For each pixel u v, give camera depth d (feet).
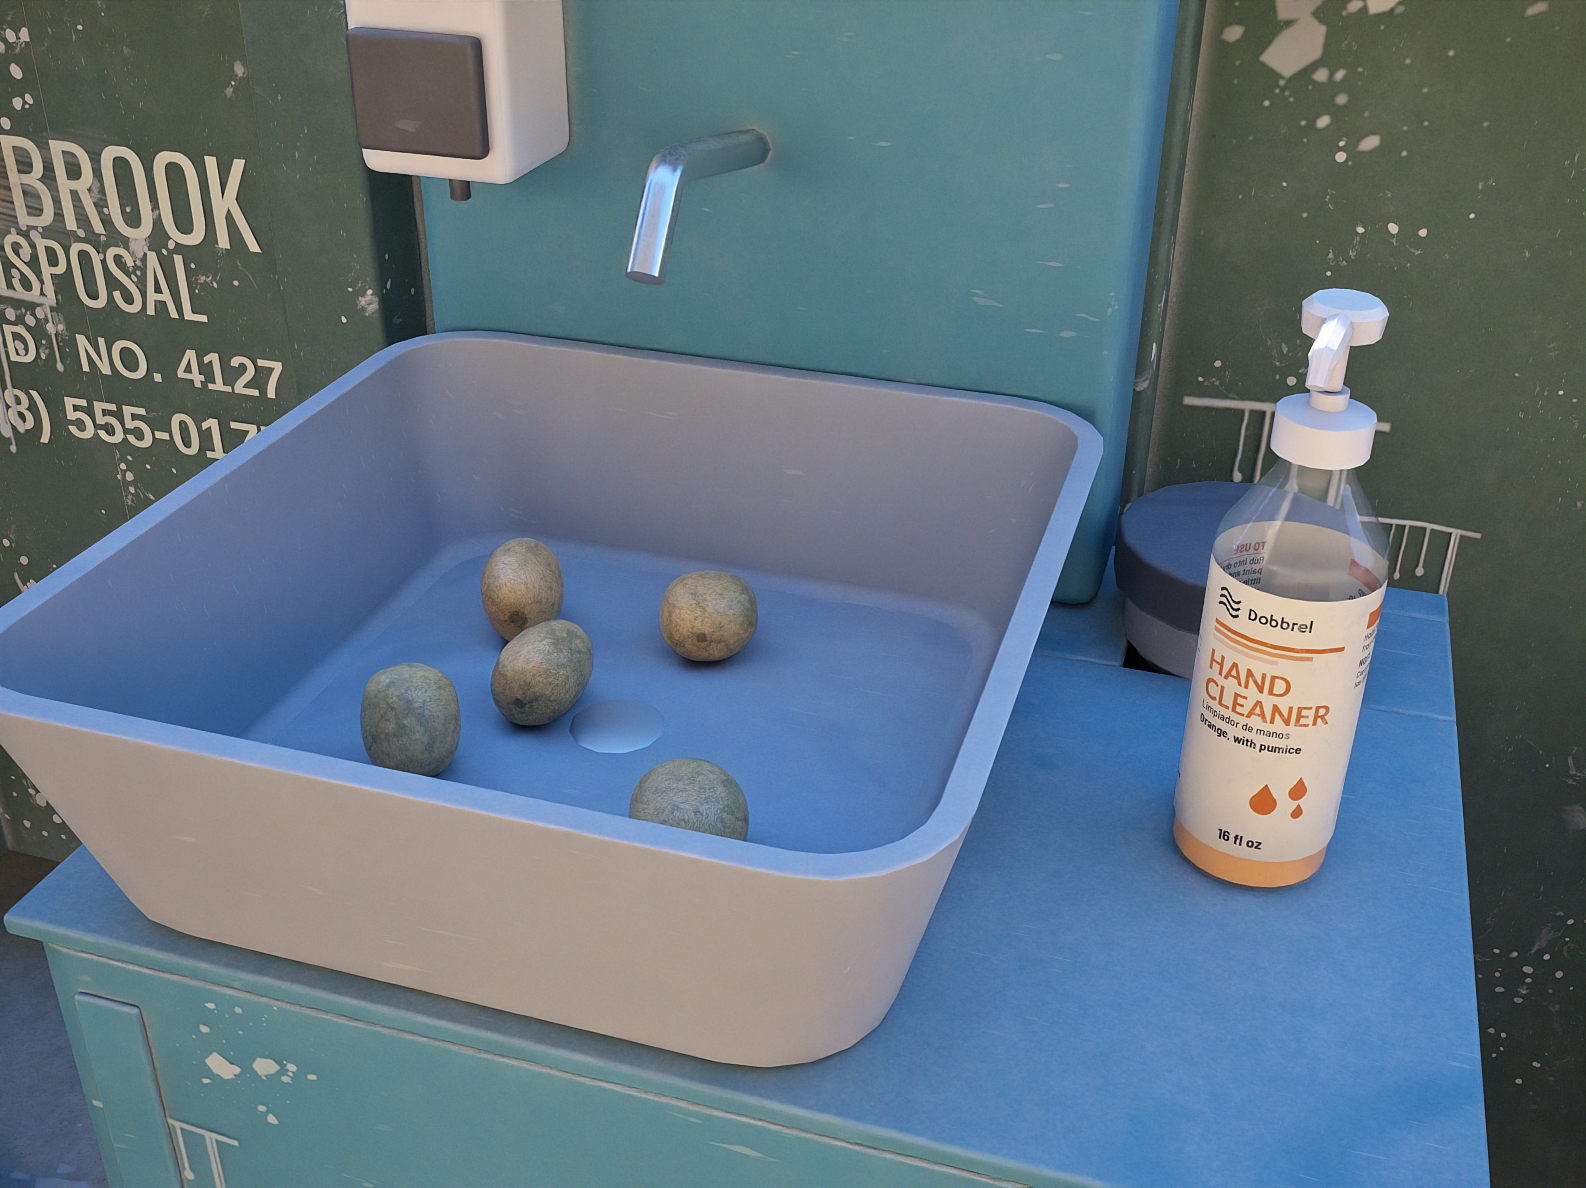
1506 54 3.003
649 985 1.845
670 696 2.532
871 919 1.697
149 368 4.271
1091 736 2.539
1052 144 2.507
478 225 2.864
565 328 2.908
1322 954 2.114
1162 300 3.208
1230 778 2.148
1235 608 2.051
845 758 2.394
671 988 1.835
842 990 1.800
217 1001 2.094
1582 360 3.211
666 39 2.610
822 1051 1.905
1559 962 3.851
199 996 2.100
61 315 4.276
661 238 2.266
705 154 2.371
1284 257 3.288
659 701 2.519
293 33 3.471
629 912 1.755
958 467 2.715
